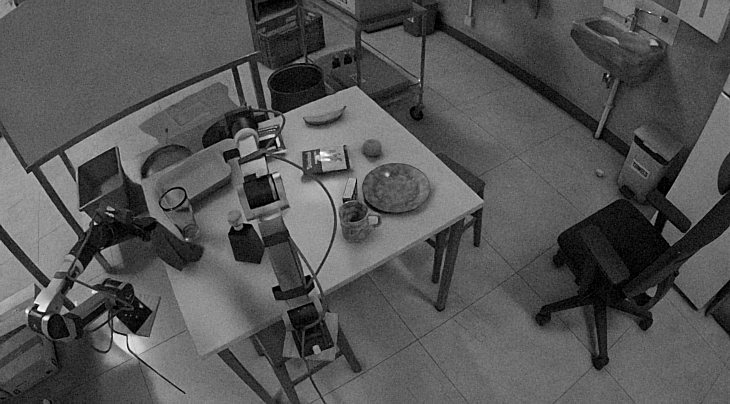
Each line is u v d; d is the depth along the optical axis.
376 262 1.171
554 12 2.466
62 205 1.571
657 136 2.040
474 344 1.771
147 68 1.451
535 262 2.032
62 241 2.129
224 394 1.618
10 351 1.279
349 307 1.898
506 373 1.678
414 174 1.359
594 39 1.939
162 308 1.873
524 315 1.850
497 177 2.404
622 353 1.690
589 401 1.562
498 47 3.115
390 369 1.708
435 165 1.407
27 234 2.163
